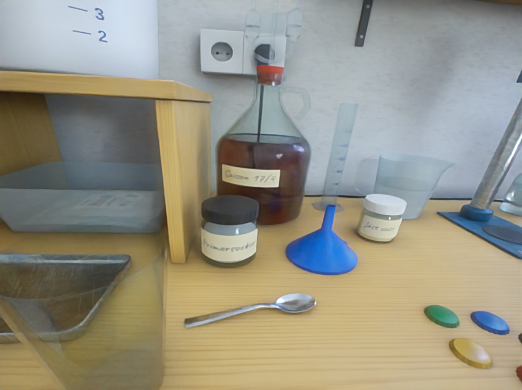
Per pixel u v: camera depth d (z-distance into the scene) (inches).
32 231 16.37
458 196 28.65
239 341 9.52
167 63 21.02
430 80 22.96
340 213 21.78
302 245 14.63
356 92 23.01
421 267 14.72
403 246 16.93
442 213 22.41
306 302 11.48
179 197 12.07
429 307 11.42
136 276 12.71
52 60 9.84
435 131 25.11
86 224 16.68
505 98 24.12
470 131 25.35
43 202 20.86
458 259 15.75
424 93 23.43
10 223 17.23
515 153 18.94
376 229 16.64
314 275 13.51
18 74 9.09
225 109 22.92
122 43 11.17
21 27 9.07
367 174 26.71
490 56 22.40
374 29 20.91
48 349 8.84
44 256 13.19
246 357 8.93
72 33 9.80
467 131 25.33
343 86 22.71
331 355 9.17
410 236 18.36
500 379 8.65
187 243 14.14
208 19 19.87
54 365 8.33
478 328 10.69
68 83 9.32
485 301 12.28
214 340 9.50
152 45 12.95
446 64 22.45
